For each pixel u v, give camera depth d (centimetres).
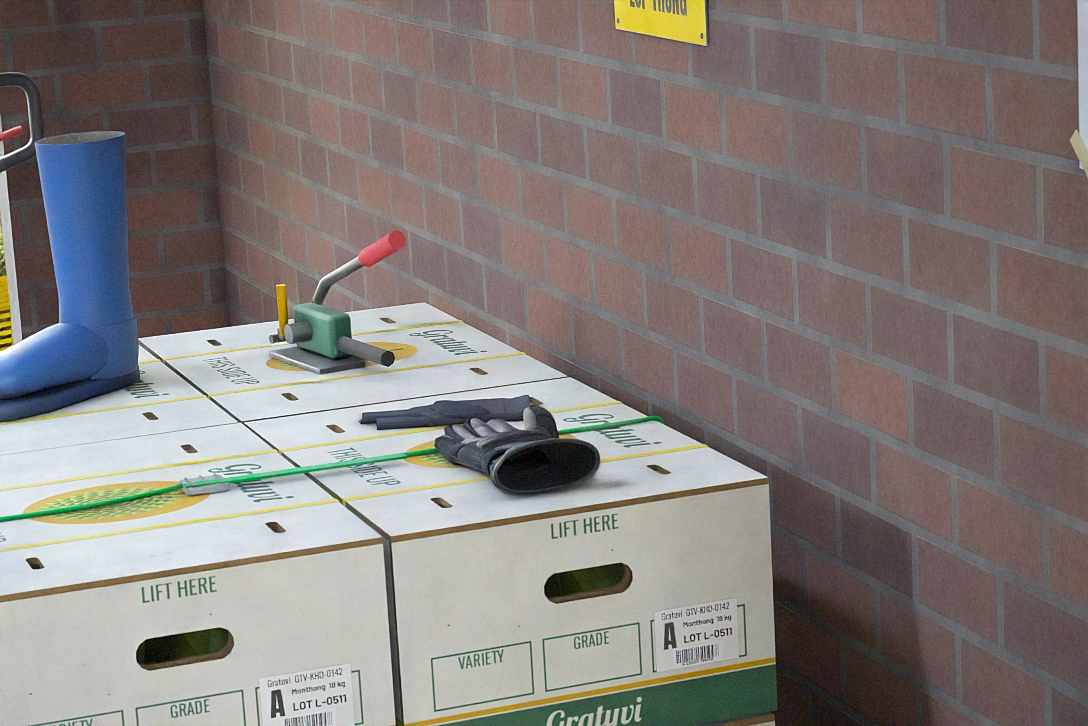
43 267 590.8
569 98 395.2
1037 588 286.7
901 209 304.3
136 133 592.7
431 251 464.7
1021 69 276.4
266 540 295.1
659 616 307.2
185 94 594.9
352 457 328.2
